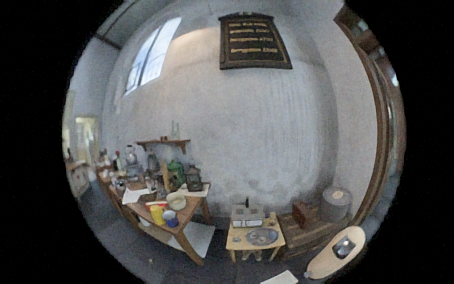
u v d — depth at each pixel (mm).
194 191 743
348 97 580
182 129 978
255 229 598
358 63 269
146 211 376
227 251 622
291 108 872
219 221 985
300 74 843
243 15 786
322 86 817
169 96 986
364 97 350
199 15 919
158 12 1047
